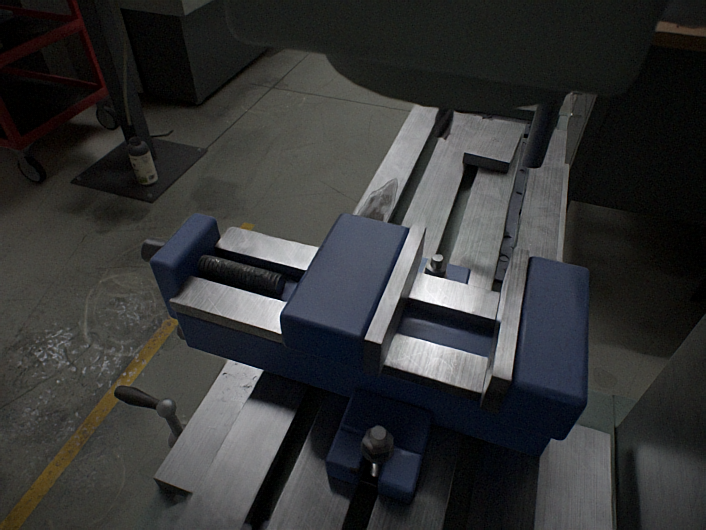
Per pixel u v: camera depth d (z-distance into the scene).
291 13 0.179
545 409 0.307
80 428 1.410
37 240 1.982
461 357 0.360
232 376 0.628
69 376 1.533
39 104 2.385
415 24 0.167
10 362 1.568
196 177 2.309
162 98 2.877
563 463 0.552
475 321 0.394
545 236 0.553
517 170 0.683
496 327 0.360
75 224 2.056
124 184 2.242
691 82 1.369
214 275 0.425
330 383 0.397
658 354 1.617
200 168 2.363
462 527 0.358
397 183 0.622
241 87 2.992
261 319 0.383
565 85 0.165
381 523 0.337
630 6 0.144
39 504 1.262
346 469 0.342
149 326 1.677
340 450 0.350
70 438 1.389
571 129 1.826
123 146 2.474
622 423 0.591
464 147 0.687
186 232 0.421
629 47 0.151
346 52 0.183
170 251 0.404
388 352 0.363
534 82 0.168
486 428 0.365
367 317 0.337
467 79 0.189
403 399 0.377
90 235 2.008
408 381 0.360
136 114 2.192
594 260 1.934
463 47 0.167
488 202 0.597
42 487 1.292
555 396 0.297
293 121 2.699
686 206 1.603
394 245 0.390
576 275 0.368
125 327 1.673
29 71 2.581
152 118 2.706
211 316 0.390
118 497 1.276
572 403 0.295
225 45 2.861
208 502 0.345
